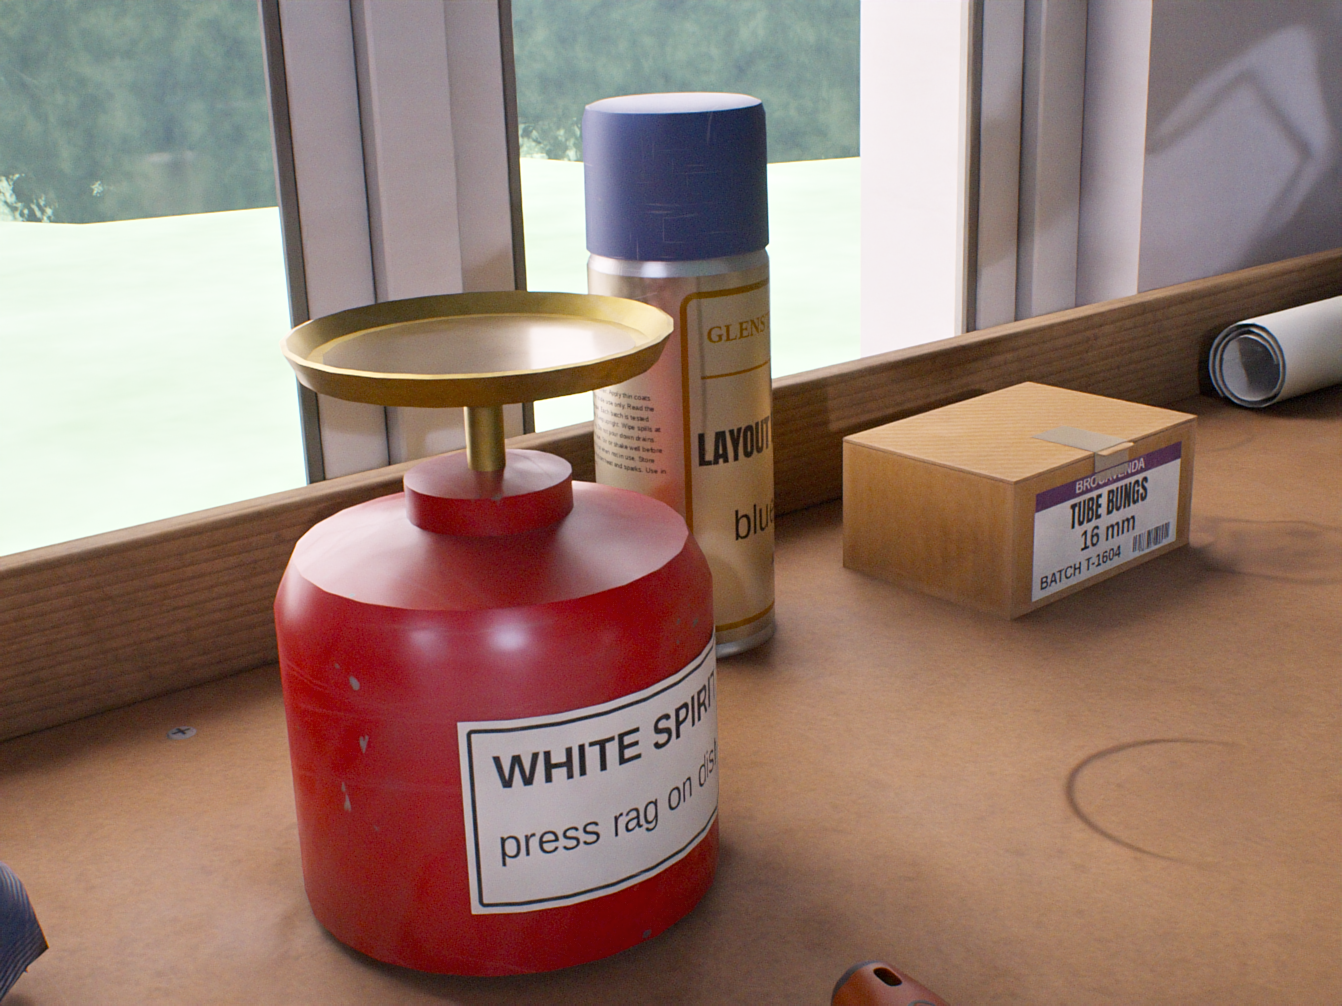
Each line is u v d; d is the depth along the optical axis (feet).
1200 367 3.104
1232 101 3.507
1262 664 2.008
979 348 2.737
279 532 2.063
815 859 1.624
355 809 1.429
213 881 1.623
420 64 2.555
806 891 1.571
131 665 1.988
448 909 1.423
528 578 1.394
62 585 1.916
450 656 1.354
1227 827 1.655
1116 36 3.369
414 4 2.528
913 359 2.655
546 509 1.459
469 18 2.631
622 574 1.413
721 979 1.444
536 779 1.386
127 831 1.720
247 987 1.456
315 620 1.409
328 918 1.506
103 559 1.938
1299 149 3.684
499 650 1.354
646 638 1.403
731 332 1.966
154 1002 1.440
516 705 1.365
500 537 1.441
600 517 1.500
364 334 1.534
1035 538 2.151
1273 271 3.182
